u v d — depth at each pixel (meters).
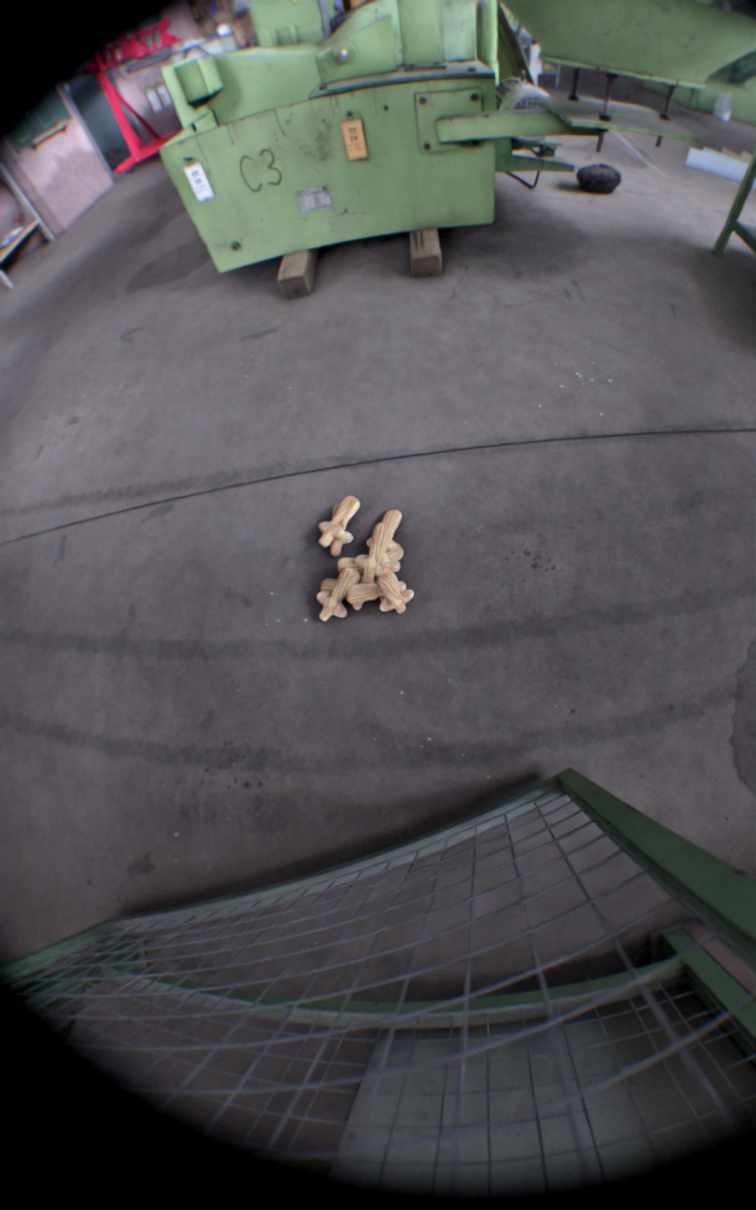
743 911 0.132
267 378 0.948
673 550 0.753
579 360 0.938
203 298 1.130
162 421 0.918
